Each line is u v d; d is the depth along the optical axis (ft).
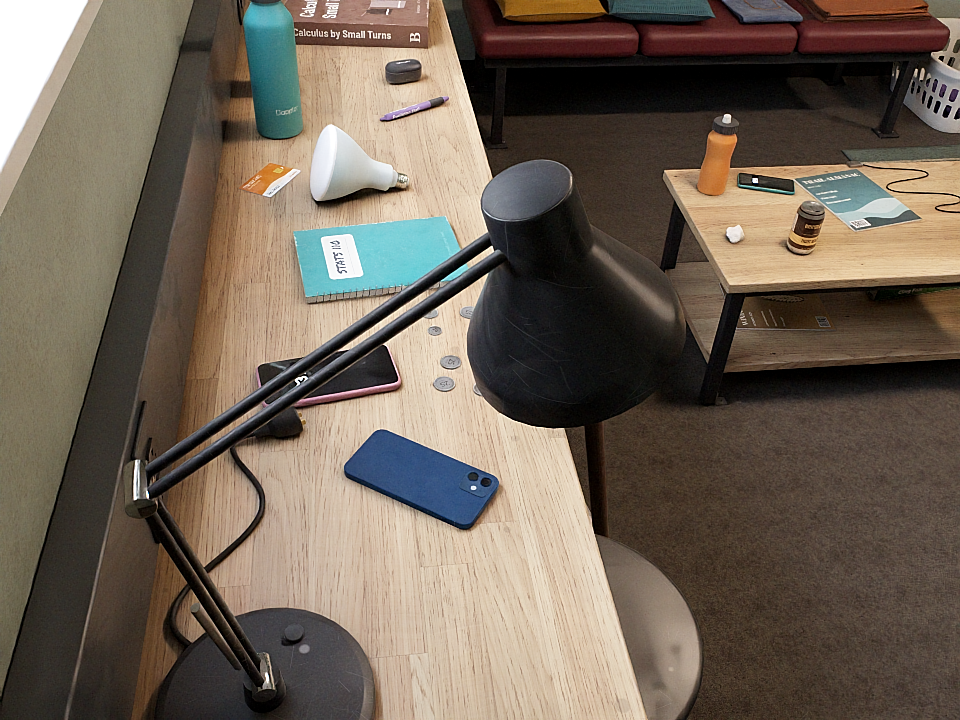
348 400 3.292
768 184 8.213
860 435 7.910
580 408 1.702
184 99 4.022
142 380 2.670
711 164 7.919
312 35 5.646
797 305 8.494
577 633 2.608
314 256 3.902
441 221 4.154
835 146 11.984
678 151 11.701
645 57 11.081
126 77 3.321
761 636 6.357
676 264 8.949
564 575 2.757
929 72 12.293
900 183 8.395
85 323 2.650
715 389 7.969
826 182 8.320
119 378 2.653
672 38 10.844
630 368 1.684
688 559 6.829
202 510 2.886
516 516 2.921
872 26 11.194
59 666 1.965
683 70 13.298
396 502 2.943
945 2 13.177
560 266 1.621
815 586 6.695
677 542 6.945
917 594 6.682
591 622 2.637
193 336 3.525
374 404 3.282
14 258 2.130
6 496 2.004
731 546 6.938
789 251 7.463
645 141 11.871
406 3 5.900
